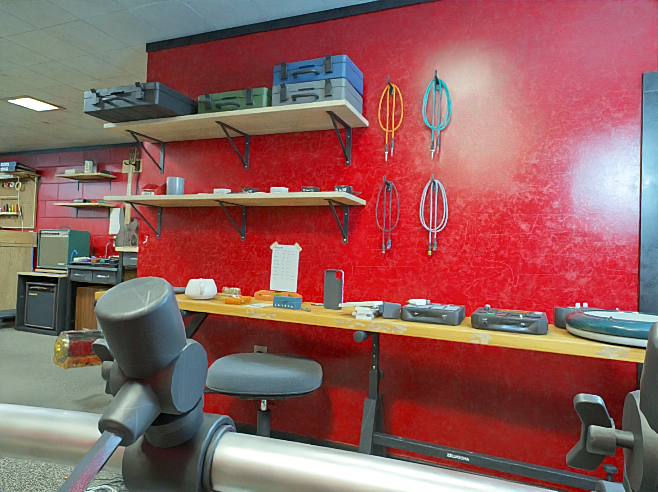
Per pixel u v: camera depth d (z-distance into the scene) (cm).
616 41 160.8
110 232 485.8
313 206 203.3
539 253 167.5
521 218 170.3
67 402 252.9
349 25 200.2
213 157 225.2
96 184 496.7
